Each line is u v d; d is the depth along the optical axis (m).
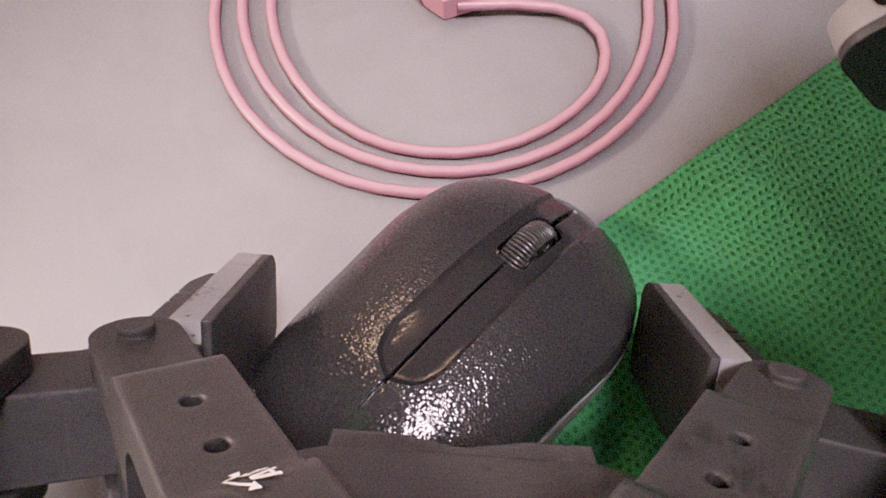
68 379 0.089
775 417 0.074
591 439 0.146
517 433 0.119
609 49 0.187
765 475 0.063
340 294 0.129
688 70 0.188
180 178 0.176
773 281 0.160
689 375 0.109
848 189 0.170
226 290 0.113
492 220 0.139
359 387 0.116
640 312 0.138
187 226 0.170
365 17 0.198
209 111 0.185
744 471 0.064
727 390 0.090
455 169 0.172
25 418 0.086
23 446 0.087
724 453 0.066
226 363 0.076
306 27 0.196
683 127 0.180
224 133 0.182
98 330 0.093
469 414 0.115
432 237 0.134
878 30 0.083
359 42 0.194
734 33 0.193
